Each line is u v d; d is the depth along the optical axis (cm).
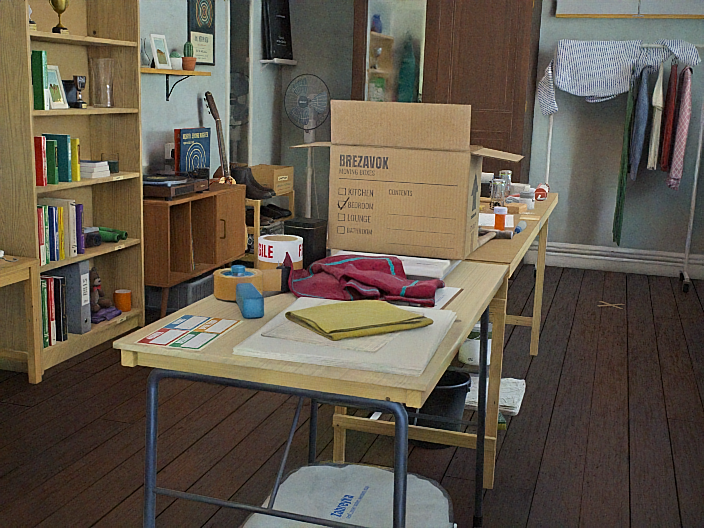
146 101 459.6
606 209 584.7
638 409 330.7
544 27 574.8
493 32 527.1
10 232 337.3
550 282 549.6
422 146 203.3
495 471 272.4
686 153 562.7
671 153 544.8
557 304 492.6
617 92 535.0
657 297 518.2
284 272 185.4
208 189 457.3
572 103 578.5
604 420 318.2
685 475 274.0
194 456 275.6
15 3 317.2
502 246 252.8
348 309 163.2
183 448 281.4
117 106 400.5
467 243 208.8
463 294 191.1
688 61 517.0
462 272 214.4
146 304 450.3
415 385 132.3
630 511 248.9
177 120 493.6
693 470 277.9
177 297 444.2
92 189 413.0
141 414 308.9
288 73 635.5
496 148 539.8
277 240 202.9
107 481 256.5
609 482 267.2
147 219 412.4
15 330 345.6
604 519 243.7
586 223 590.5
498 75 531.1
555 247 599.0
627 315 472.7
